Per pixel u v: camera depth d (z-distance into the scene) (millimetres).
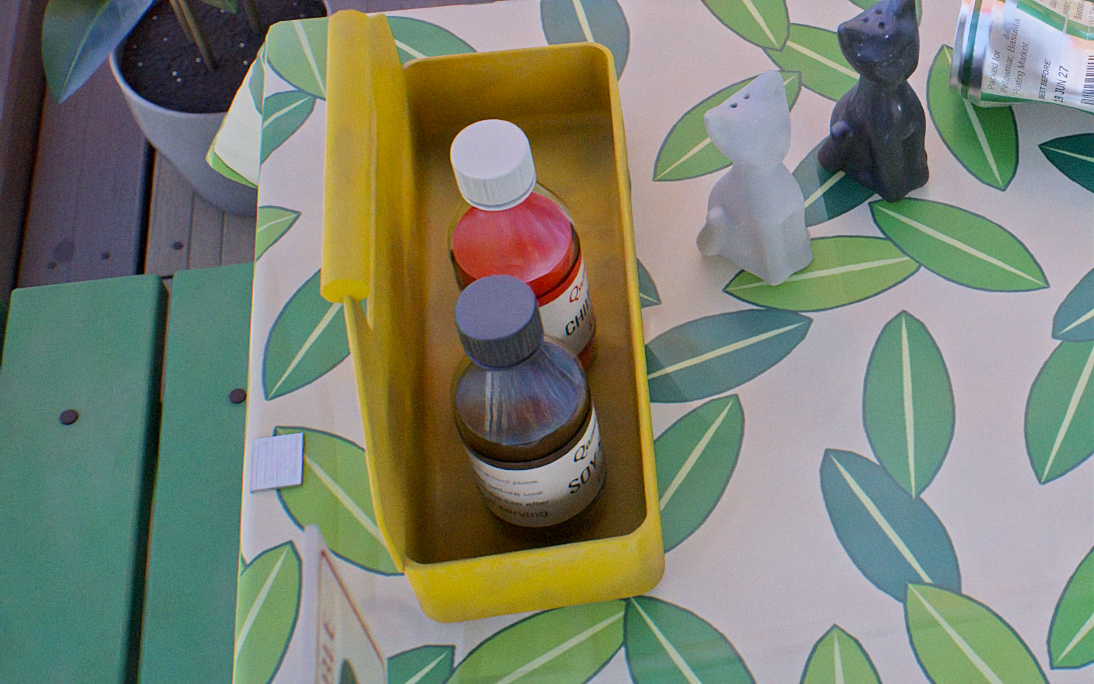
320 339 787
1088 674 726
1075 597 745
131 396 1091
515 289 636
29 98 1736
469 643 713
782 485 765
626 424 770
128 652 1002
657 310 810
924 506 764
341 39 685
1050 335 819
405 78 812
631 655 715
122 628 1006
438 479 747
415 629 714
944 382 801
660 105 879
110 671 991
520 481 683
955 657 726
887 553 750
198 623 1011
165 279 1648
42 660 992
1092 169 878
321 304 798
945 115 890
